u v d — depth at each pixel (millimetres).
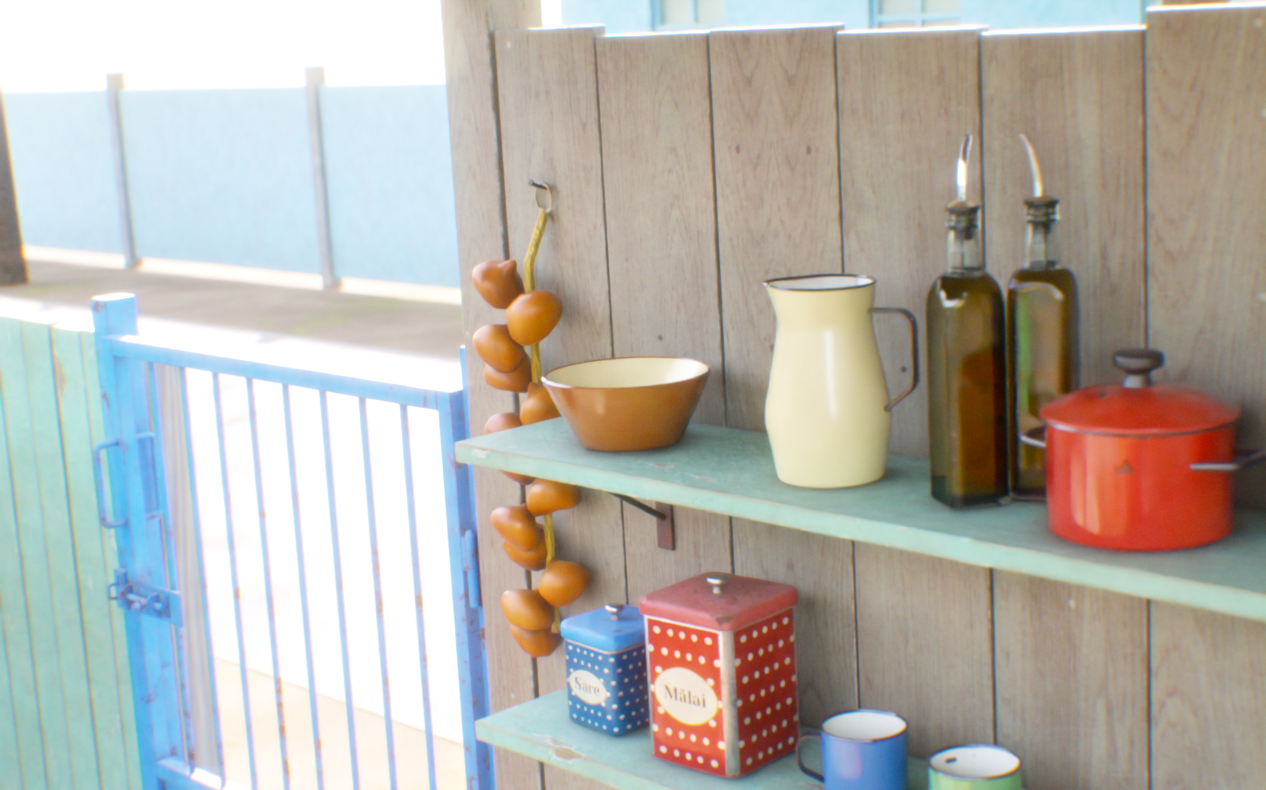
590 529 2370
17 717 3967
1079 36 1770
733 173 2104
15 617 3895
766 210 2078
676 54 2134
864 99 1958
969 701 1990
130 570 3421
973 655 1977
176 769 3427
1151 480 1588
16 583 3866
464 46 2383
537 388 2314
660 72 2156
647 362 2185
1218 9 1667
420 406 2735
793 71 2019
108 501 3537
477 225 2422
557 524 2413
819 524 1796
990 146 1859
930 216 1923
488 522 2506
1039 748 1937
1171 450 1583
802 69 2010
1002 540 1663
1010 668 1946
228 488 3171
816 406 1849
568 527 2399
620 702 2144
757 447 2061
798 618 2145
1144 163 1748
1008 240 1862
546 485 2306
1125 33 1736
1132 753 1859
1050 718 1921
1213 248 1708
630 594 2337
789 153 2042
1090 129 1778
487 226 2408
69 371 3563
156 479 3434
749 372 2136
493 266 2319
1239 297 1698
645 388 2019
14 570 3863
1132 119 1745
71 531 3661
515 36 2318
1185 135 1709
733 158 2100
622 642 2132
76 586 3681
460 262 2458
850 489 1864
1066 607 1885
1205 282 1719
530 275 2315
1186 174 1715
